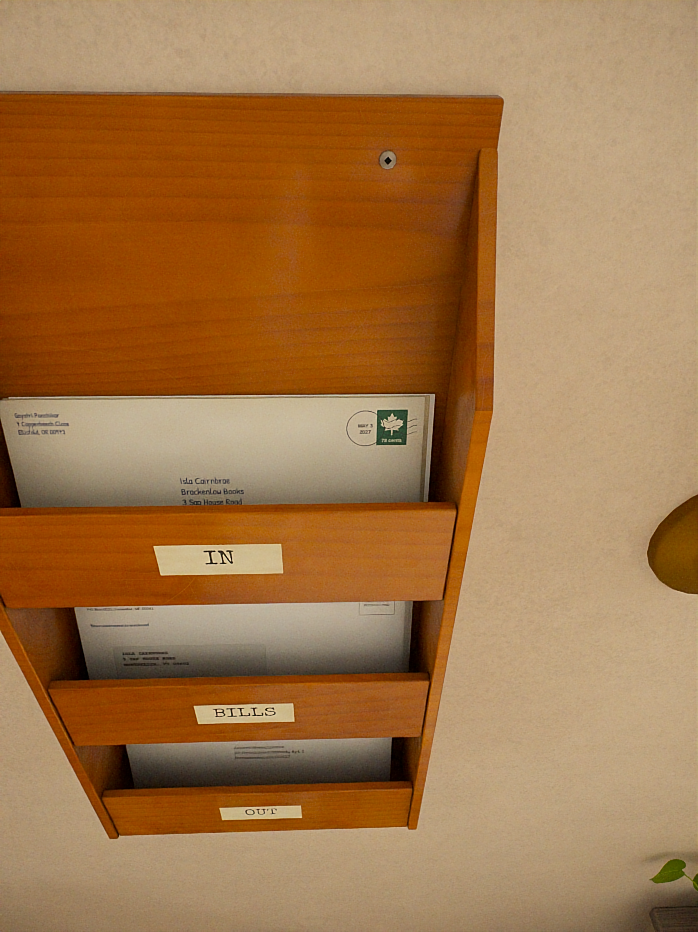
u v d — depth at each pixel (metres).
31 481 0.380
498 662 0.553
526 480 0.425
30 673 0.419
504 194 0.311
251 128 0.281
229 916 0.920
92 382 0.357
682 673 0.573
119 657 0.485
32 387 0.358
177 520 0.342
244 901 0.885
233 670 0.494
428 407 0.371
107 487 0.384
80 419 0.365
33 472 0.378
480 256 0.295
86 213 0.301
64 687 0.437
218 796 0.539
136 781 0.600
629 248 0.330
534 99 0.286
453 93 0.283
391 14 0.265
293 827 0.582
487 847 0.799
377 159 0.291
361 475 0.386
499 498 0.434
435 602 0.421
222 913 0.911
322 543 0.356
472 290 0.305
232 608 0.470
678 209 0.318
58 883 0.823
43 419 0.364
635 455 0.415
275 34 0.267
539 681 0.573
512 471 0.420
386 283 0.327
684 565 0.462
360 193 0.300
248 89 0.280
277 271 0.321
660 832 0.788
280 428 0.372
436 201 0.303
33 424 0.365
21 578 0.366
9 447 0.371
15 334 0.338
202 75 0.276
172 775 0.599
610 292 0.344
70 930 0.933
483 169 0.290
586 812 0.746
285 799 0.547
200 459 0.378
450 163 0.293
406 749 0.590
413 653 0.526
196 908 0.895
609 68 0.279
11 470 0.390
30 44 0.267
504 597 0.499
